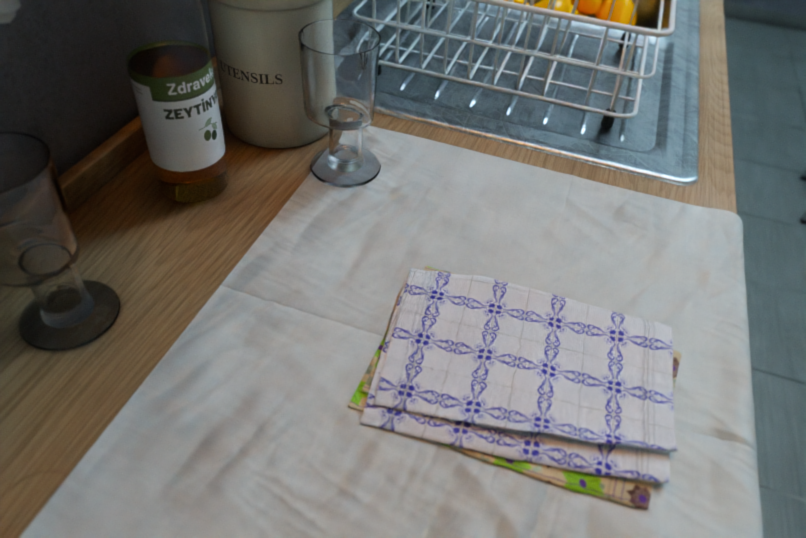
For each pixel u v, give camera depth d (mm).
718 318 523
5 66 489
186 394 440
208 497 388
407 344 472
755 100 2708
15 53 494
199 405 434
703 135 736
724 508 402
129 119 642
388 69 810
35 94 523
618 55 883
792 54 3072
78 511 377
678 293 544
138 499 385
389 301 514
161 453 407
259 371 457
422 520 387
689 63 863
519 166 665
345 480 402
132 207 579
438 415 431
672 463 426
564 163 676
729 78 2842
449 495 399
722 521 396
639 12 1241
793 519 1357
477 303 508
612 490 406
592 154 685
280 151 657
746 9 3314
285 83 609
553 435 428
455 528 384
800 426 1529
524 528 387
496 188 634
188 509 382
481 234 582
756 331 1743
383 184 626
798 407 1569
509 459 418
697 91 806
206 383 447
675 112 765
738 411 457
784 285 1884
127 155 616
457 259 556
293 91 617
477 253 563
